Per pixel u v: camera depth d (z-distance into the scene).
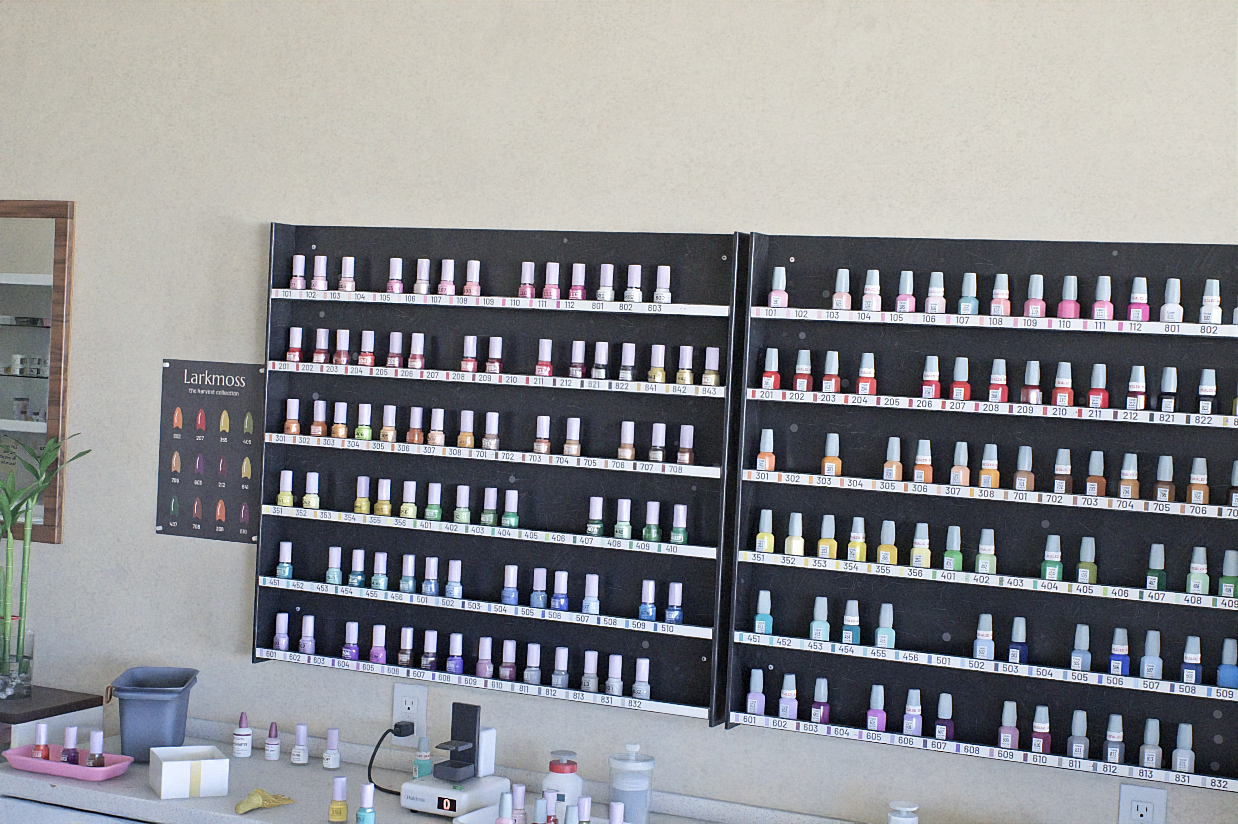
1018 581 2.902
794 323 3.126
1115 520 2.907
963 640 3.010
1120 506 2.836
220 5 3.618
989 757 2.923
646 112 3.242
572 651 3.305
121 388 3.727
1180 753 2.823
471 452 3.307
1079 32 2.929
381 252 3.463
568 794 3.139
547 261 3.319
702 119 3.198
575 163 3.300
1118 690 2.908
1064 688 2.943
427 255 3.422
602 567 3.279
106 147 3.737
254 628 3.507
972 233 3.004
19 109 3.831
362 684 3.496
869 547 3.075
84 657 3.773
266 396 3.491
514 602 3.311
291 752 3.545
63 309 3.760
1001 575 2.913
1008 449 2.977
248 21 3.591
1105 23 2.913
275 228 3.486
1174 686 2.805
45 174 3.804
